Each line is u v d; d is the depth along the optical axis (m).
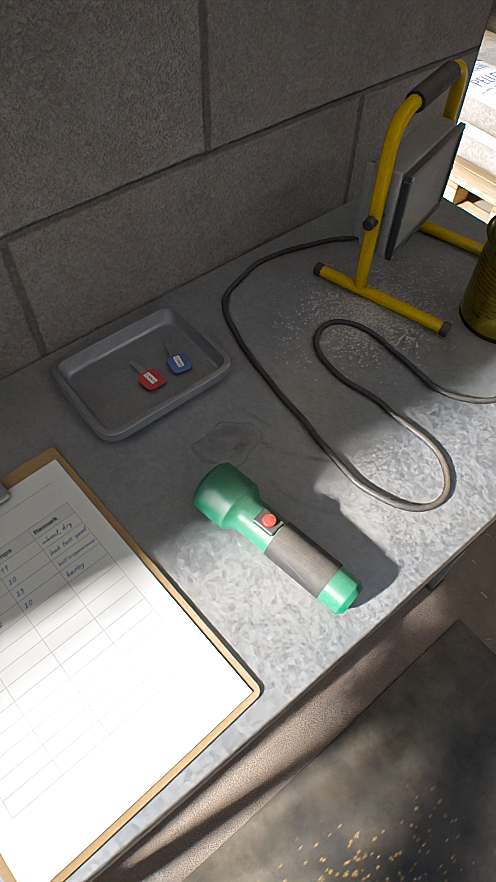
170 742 0.445
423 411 0.635
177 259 0.726
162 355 0.674
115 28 0.489
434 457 0.602
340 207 0.844
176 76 0.557
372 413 0.632
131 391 0.643
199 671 0.475
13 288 0.600
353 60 0.690
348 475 0.581
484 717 1.232
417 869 1.077
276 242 0.796
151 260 0.699
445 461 0.591
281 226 0.814
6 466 0.587
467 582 1.409
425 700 1.251
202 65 0.567
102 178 0.581
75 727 0.449
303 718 1.232
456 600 1.383
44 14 0.447
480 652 1.310
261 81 0.626
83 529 0.545
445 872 1.074
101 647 0.484
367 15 0.656
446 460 0.600
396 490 0.579
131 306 0.729
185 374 0.658
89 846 0.406
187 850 1.094
